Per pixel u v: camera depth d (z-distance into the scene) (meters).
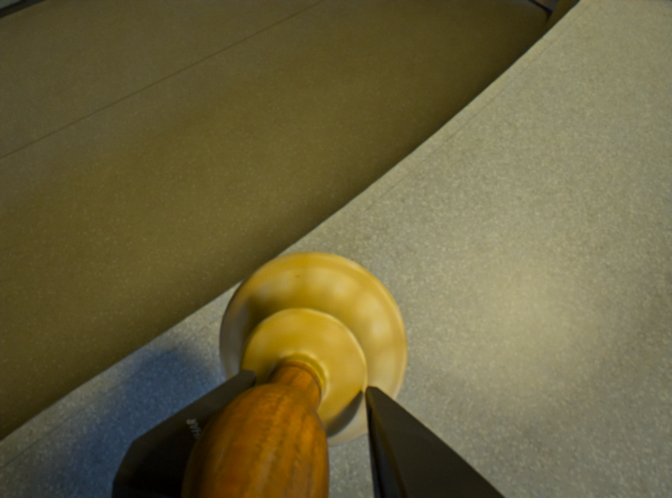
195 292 1.074
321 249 0.299
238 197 1.281
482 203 0.322
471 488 0.087
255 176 1.333
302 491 0.060
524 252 0.291
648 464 0.204
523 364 0.238
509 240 0.298
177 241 1.176
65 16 1.855
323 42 1.763
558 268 0.281
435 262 0.289
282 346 0.139
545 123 0.376
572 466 0.204
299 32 1.804
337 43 1.760
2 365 0.914
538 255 0.289
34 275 1.080
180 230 1.200
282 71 1.650
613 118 0.377
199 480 0.059
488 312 0.262
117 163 1.353
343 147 1.411
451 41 1.772
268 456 0.062
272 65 1.671
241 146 1.412
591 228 0.301
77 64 1.656
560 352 0.242
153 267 1.119
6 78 1.593
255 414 0.072
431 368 0.239
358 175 1.335
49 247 1.141
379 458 0.105
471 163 0.349
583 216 0.309
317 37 1.784
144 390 0.230
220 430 0.068
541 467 0.203
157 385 0.233
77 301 1.039
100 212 1.229
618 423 0.216
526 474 0.201
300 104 1.539
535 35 1.801
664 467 0.204
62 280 1.077
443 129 0.374
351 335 0.142
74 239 1.164
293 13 1.888
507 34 1.805
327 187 1.306
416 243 0.301
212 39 1.768
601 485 0.199
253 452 0.062
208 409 0.108
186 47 1.734
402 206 0.323
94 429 0.214
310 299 0.162
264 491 0.056
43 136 1.414
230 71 1.647
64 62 1.662
